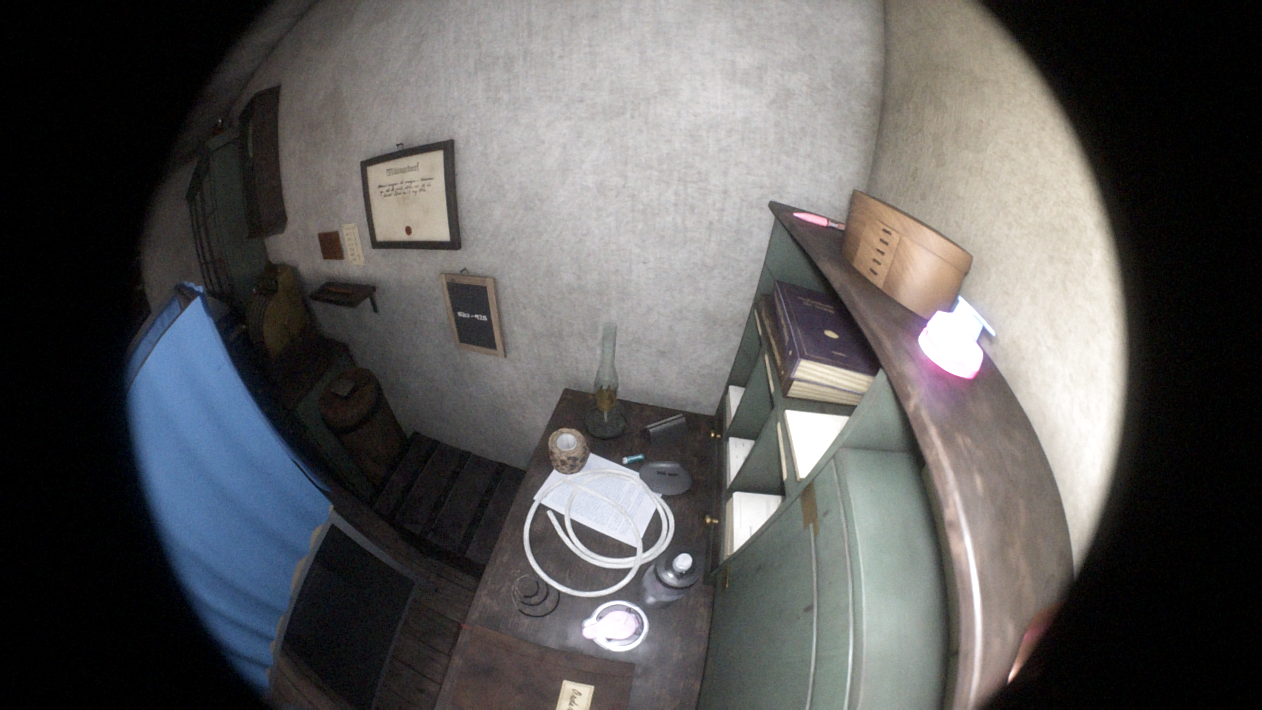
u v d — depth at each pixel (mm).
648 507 660
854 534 174
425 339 975
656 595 409
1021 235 125
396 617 785
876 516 180
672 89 463
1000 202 148
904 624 105
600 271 726
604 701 313
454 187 637
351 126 538
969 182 195
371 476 1071
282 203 703
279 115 451
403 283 851
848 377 382
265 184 566
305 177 641
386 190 653
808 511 251
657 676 373
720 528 535
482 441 1270
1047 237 83
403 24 352
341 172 633
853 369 374
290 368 932
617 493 682
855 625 123
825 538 209
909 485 198
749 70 407
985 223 183
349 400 930
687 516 646
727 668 256
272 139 490
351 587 772
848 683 91
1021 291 138
